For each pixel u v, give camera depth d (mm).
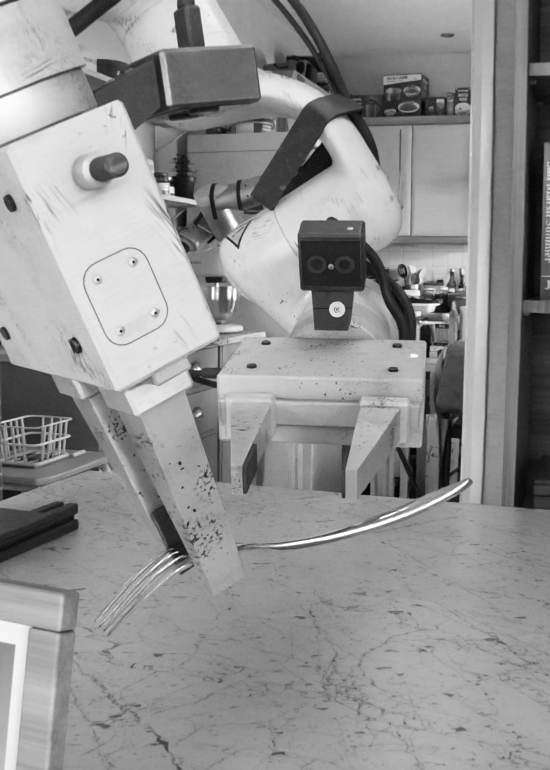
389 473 3440
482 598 894
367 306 723
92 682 698
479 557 1026
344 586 928
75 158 319
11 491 3067
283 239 746
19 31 330
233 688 693
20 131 335
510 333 1441
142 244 334
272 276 754
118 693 680
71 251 321
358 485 505
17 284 370
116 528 1127
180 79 379
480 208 1725
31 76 333
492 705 666
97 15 408
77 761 581
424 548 1060
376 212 731
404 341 671
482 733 624
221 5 4911
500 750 601
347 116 763
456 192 6356
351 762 586
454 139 6324
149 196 333
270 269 752
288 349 659
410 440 603
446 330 5083
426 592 911
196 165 4462
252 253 754
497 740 614
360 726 635
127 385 336
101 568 973
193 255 4100
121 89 376
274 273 753
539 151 1678
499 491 1783
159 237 337
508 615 848
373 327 693
